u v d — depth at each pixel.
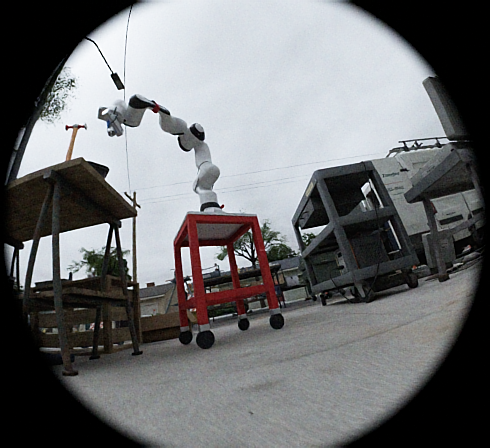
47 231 1.130
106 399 0.308
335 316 0.908
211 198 1.243
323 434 0.145
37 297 0.630
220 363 0.499
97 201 0.991
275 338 0.711
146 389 0.362
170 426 0.205
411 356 0.245
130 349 1.211
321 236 1.456
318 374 0.290
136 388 0.374
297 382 0.280
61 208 0.968
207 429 0.192
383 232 4.293
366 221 1.235
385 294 1.279
